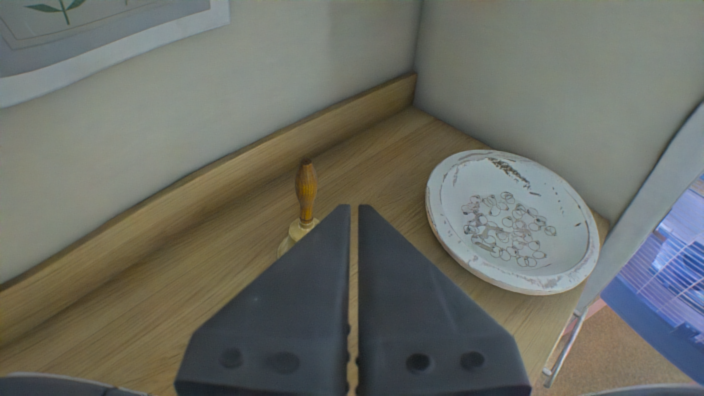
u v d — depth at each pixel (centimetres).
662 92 42.5
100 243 39.7
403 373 5.8
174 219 48.0
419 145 69.8
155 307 41.6
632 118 47.8
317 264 8.9
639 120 47.0
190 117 43.7
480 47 62.5
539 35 53.2
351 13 54.3
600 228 56.7
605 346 130.2
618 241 57.3
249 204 55.8
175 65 38.1
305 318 7.0
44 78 25.8
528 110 61.9
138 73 35.0
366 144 68.8
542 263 49.0
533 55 55.9
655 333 94.9
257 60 46.7
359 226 11.1
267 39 45.9
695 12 36.3
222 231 51.6
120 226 41.2
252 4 41.0
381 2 57.6
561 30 49.9
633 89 45.6
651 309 92.5
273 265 8.9
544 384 43.0
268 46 46.7
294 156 60.7
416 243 52.5
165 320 40.5
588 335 134.7
